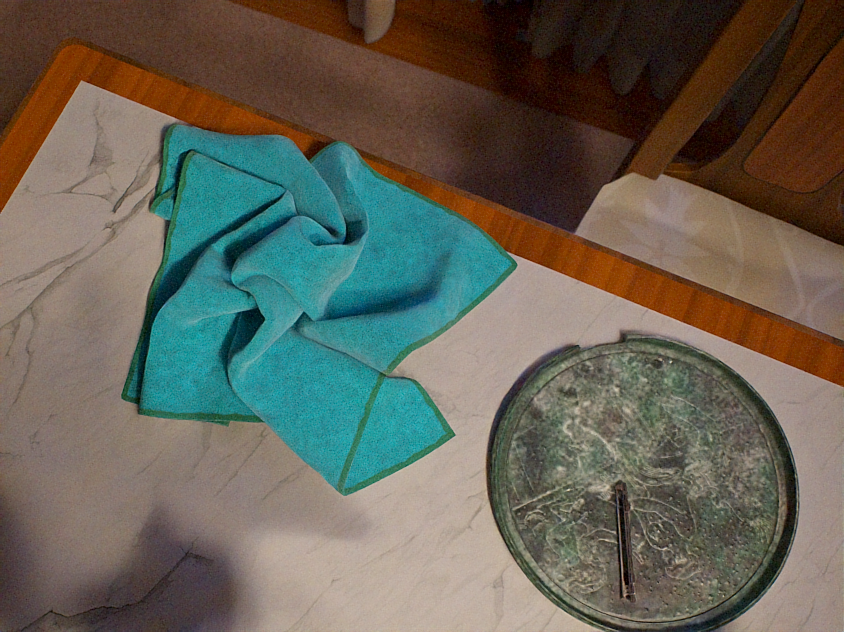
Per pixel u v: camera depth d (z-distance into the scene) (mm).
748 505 470
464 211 520
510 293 504
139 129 533
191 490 474
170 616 457
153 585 461
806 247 794
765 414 480
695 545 464
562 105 1381
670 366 491
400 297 500
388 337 453
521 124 1358
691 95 699
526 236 516
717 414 483
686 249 786
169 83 544
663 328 498
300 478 476
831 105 669
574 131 1355
